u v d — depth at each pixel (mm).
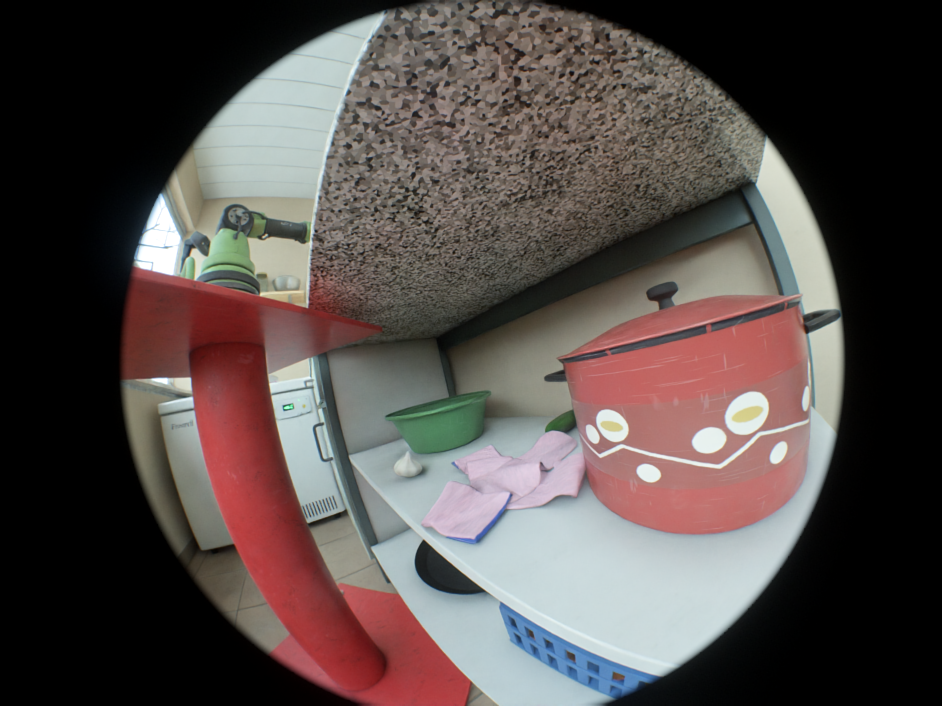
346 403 698
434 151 160
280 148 1184
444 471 399
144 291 94
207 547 594
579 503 214
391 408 788
